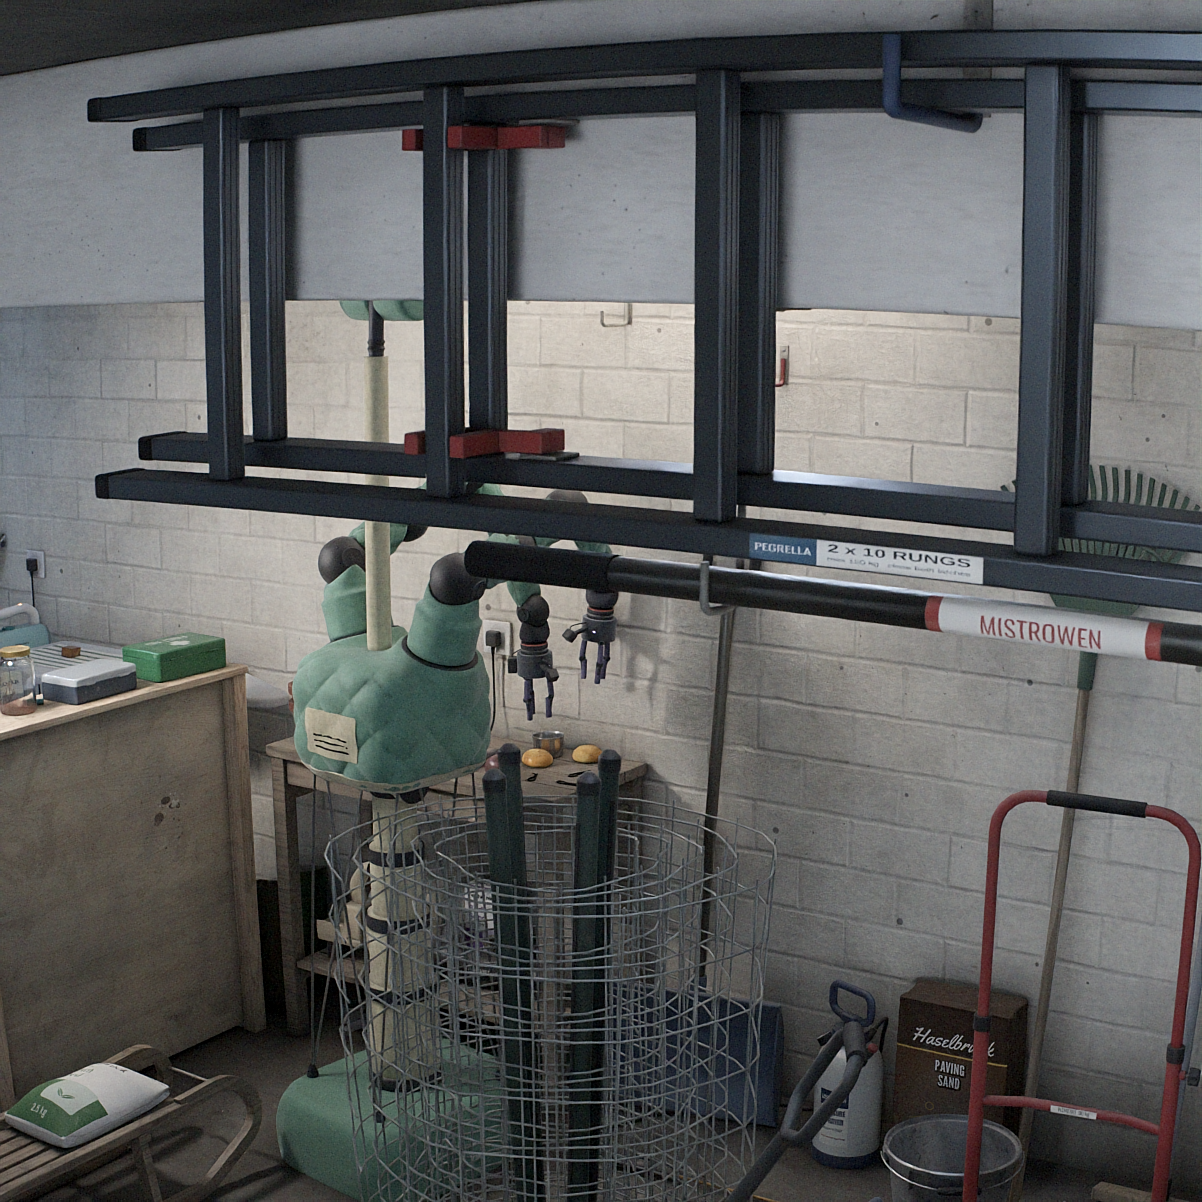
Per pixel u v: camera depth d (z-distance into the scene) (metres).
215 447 1.791
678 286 1.641
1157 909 4.053
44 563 5.601
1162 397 3.793
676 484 1.599
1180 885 4.014
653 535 1.546
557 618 4.668
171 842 4.611
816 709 4.364
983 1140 3.962
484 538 4.726
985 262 1.497
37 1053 4.289
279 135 1.723
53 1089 3.800
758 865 4.537
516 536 3.984
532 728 4.782
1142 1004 4.120
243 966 4.886
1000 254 1.489
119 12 1.590
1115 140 1.418
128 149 1.938
